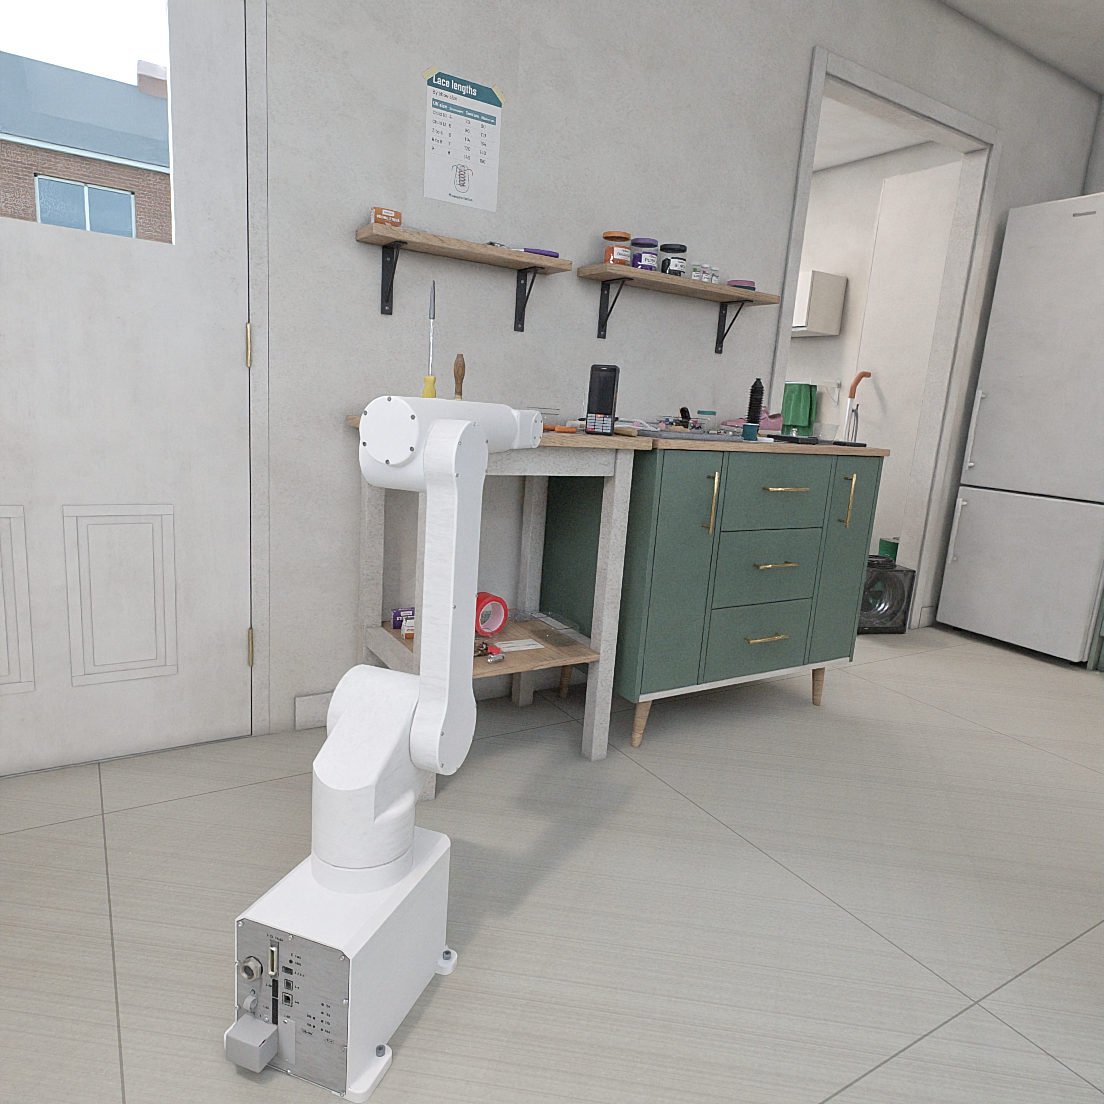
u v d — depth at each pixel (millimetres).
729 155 2444
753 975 1284
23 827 1547
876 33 2676
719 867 1578
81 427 1662
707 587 2052
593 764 1984
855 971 1312
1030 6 2806
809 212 4862
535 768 1939
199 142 1673
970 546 3398
